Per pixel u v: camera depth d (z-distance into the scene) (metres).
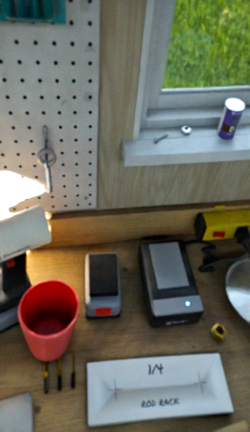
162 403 0.665
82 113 0.608
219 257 0.877
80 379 0.688
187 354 0.733
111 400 0.661
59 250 0.848
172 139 0.704
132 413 0.652
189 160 0.699
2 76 0.546
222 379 0.700
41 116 0.600
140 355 0.723
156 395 0.672
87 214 0.801
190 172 0.780
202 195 0.839
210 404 0.673
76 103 0.594
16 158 0.651
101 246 0.865
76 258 0.839
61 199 0.739
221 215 0.847
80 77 0.564
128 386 0.676
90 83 0.574
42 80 0.559
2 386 0.673
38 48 0.526
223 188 0.834
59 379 0.680
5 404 0.650
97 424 0.639
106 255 0.773
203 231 0.830
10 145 0.630
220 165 0.781
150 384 0.682
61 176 0.697
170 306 0.727
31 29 0.507
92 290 0.722
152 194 0.809
